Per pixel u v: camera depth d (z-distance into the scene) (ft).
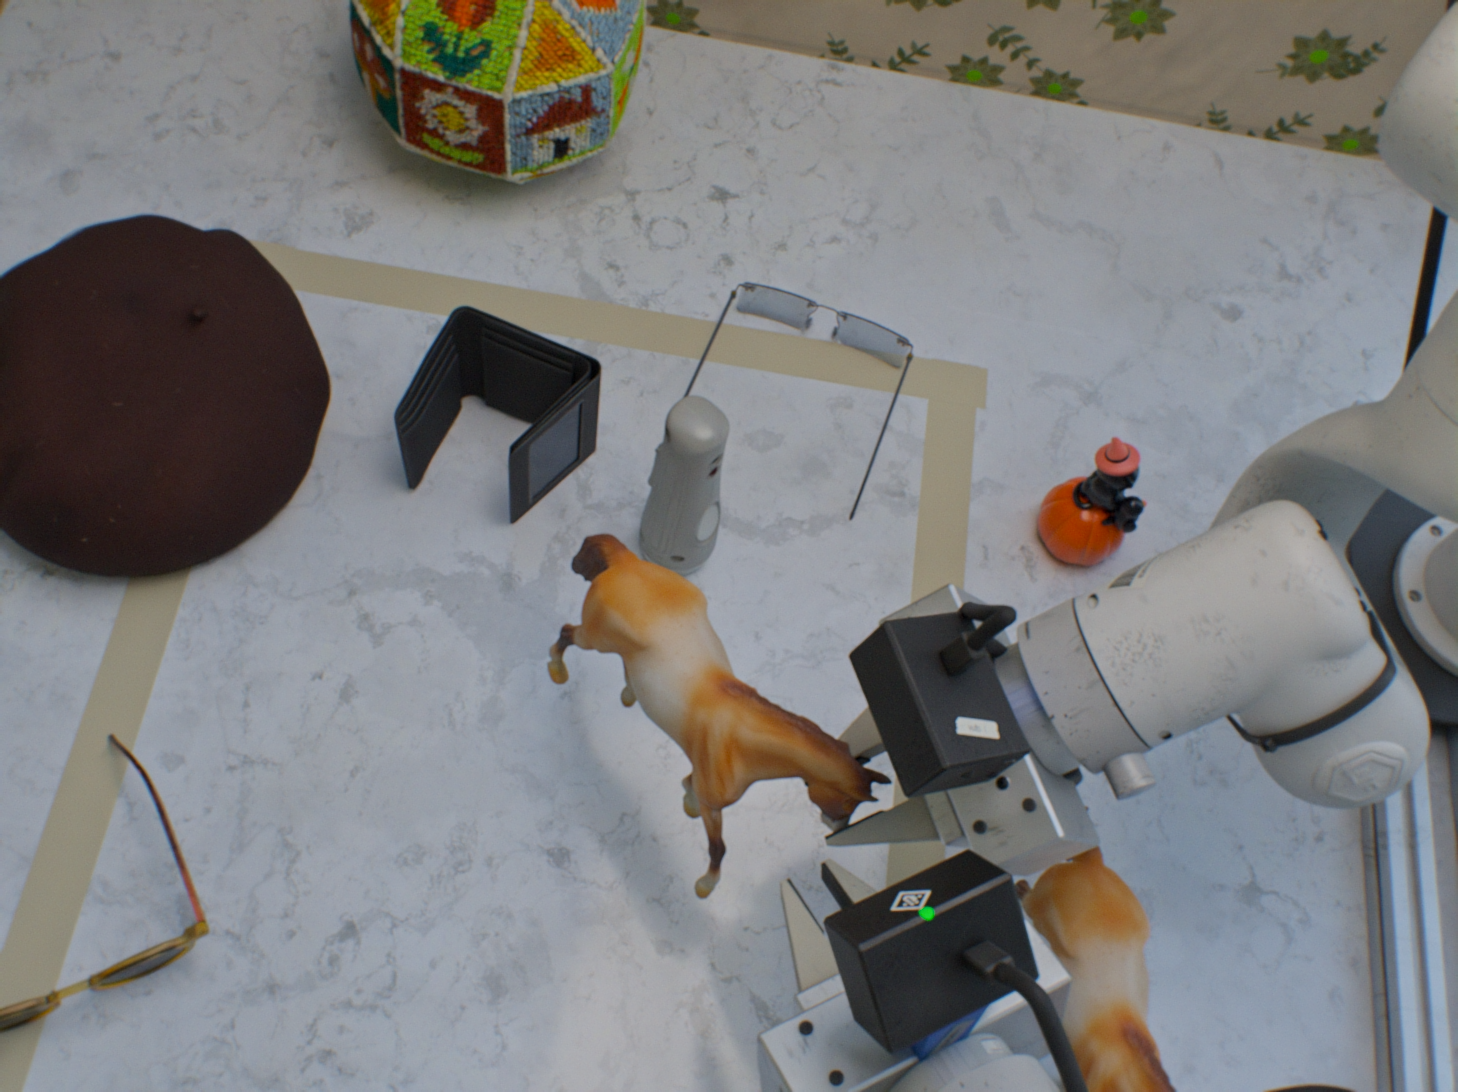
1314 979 2.920
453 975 2.751
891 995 1.781
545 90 3.170
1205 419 3.497
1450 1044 2.792
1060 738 2.151
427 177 3.574
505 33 3.108
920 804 2.273
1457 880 3.045
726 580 3.175
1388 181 3.903
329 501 3.160
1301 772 2.181
